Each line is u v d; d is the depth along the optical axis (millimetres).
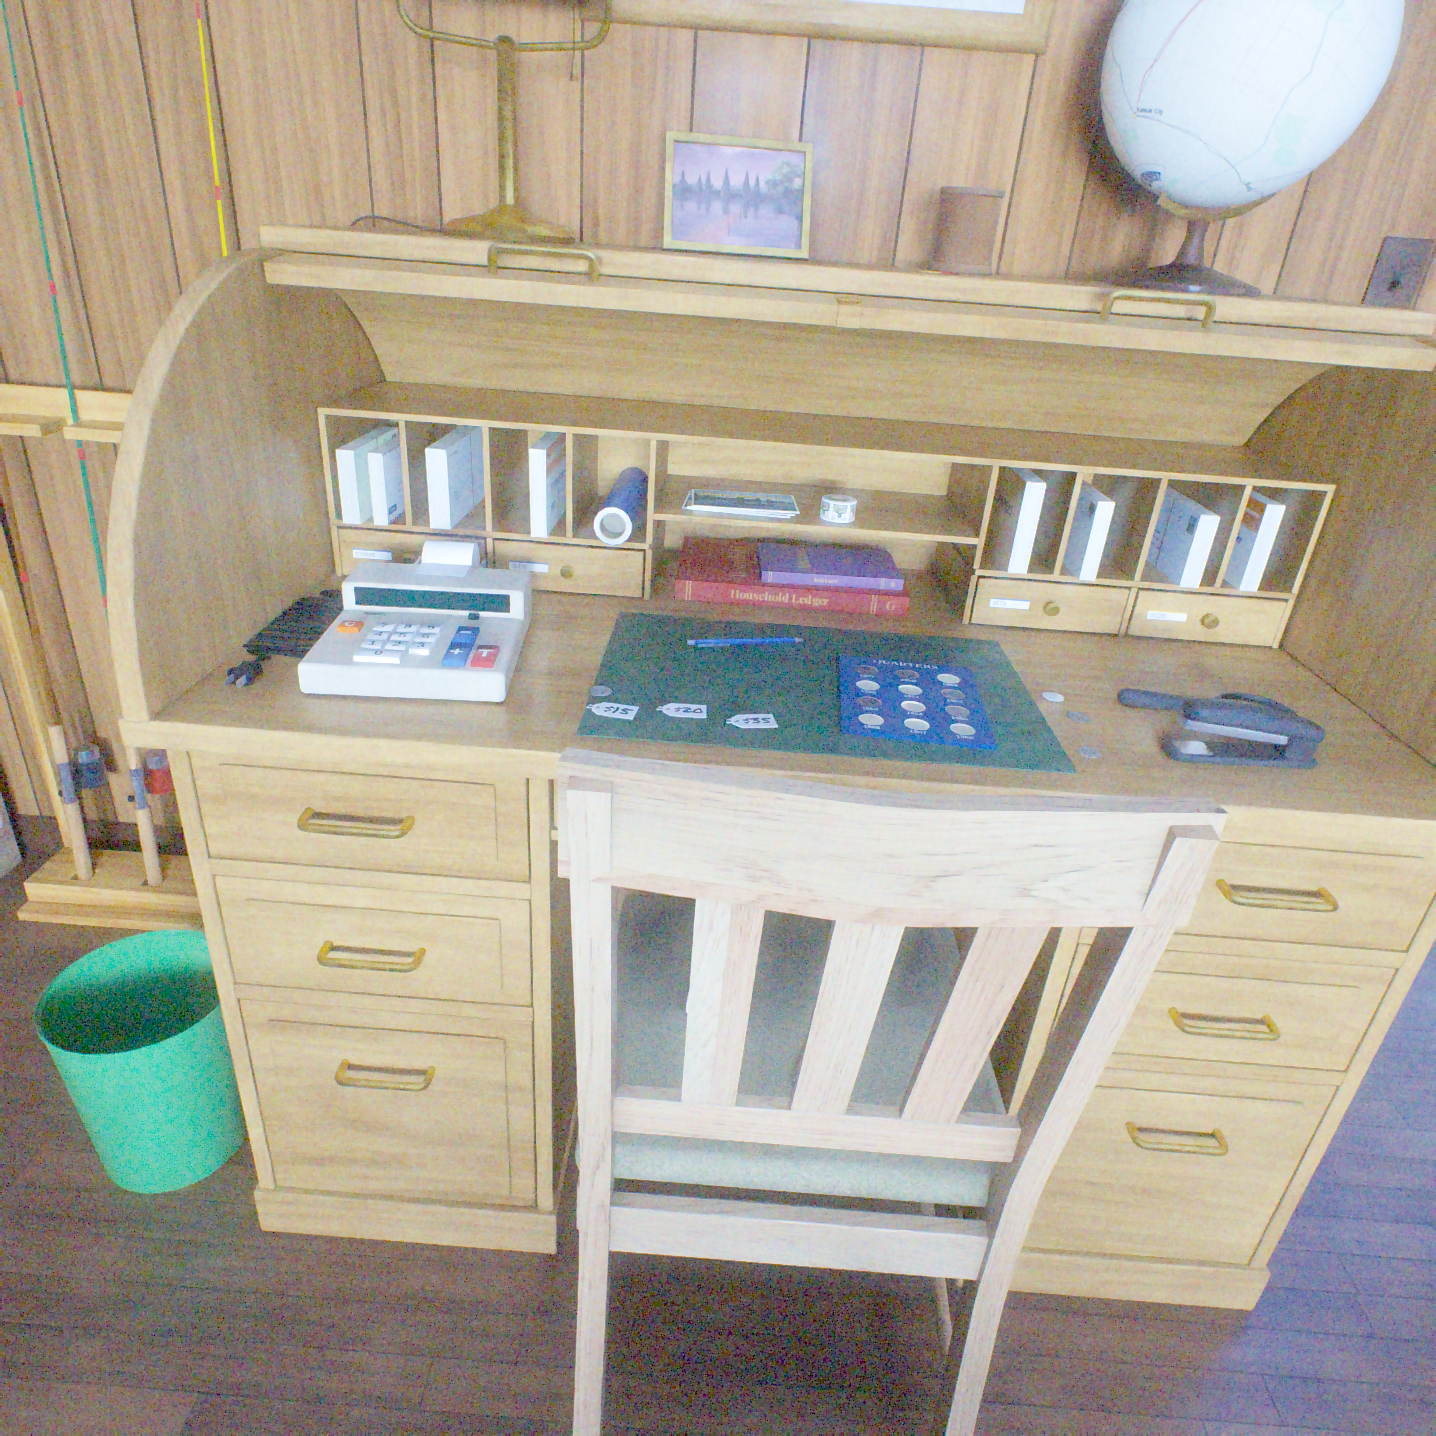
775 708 989
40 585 1676
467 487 1286
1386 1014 1018
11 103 1349
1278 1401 1140
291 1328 1138
